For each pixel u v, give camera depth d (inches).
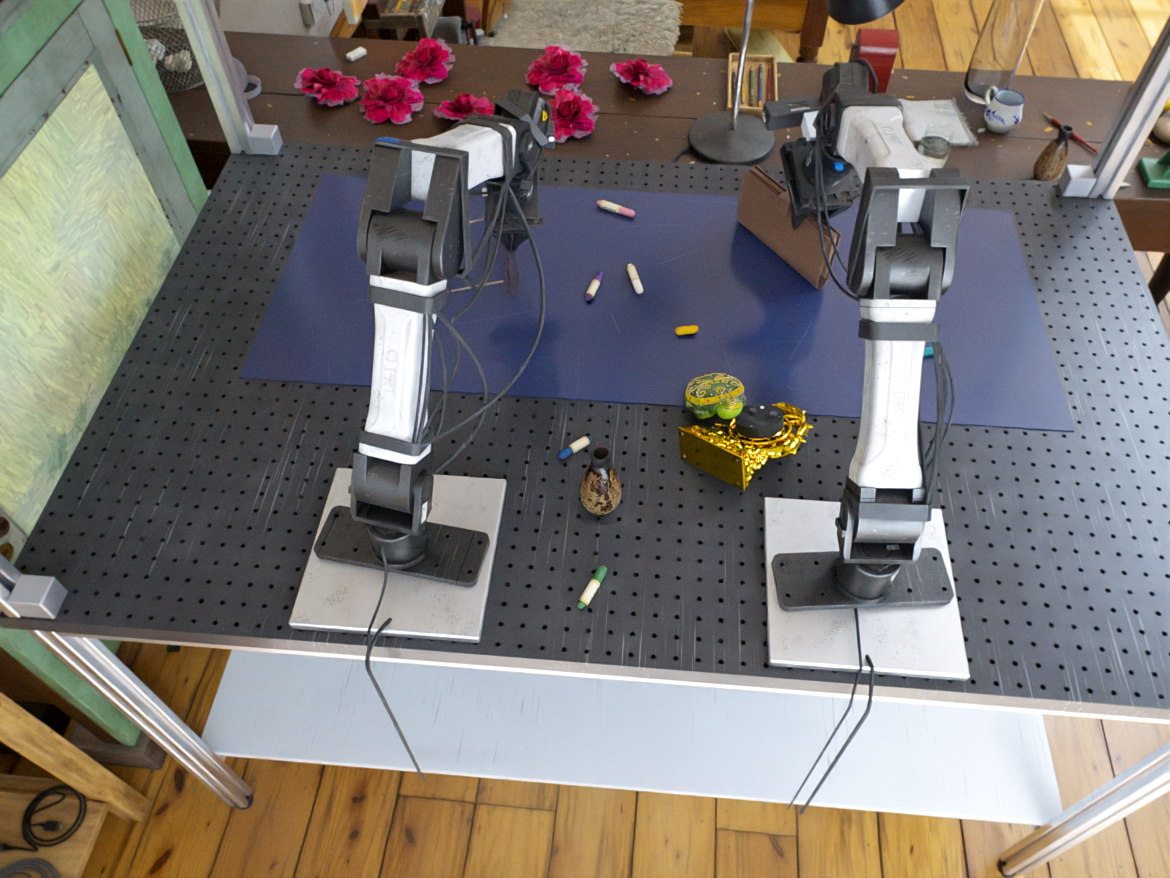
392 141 34.95
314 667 65.18
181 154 66.91
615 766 61.00
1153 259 104.28
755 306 53.03
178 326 52.14
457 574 41.54
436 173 34.64
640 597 41.87
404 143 34.94
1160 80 52.37
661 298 53.42
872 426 37.18
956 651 39.73
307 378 49.70
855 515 37.76
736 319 52.40
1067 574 42.60
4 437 51.41
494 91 74.74
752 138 69.41
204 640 41.56
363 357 50.62
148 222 63.89
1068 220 57.75
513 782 69.24
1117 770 69.81
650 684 64.43
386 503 38.92
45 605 40.43
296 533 43.90
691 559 43.06
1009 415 48.18
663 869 65.57
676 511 44.67
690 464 46.36
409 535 40.23
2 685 59.40
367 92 72.94
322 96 72.80
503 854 66.19
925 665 39.35
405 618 40.65
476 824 67.42
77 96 55.31
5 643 52.79
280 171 60.69
